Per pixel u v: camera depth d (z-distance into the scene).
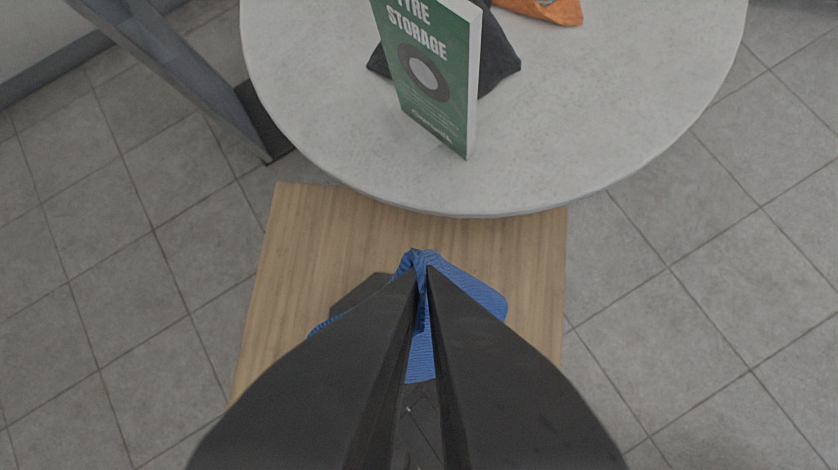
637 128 0.422
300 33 0.495
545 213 0.555
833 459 0.949
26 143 1.408
